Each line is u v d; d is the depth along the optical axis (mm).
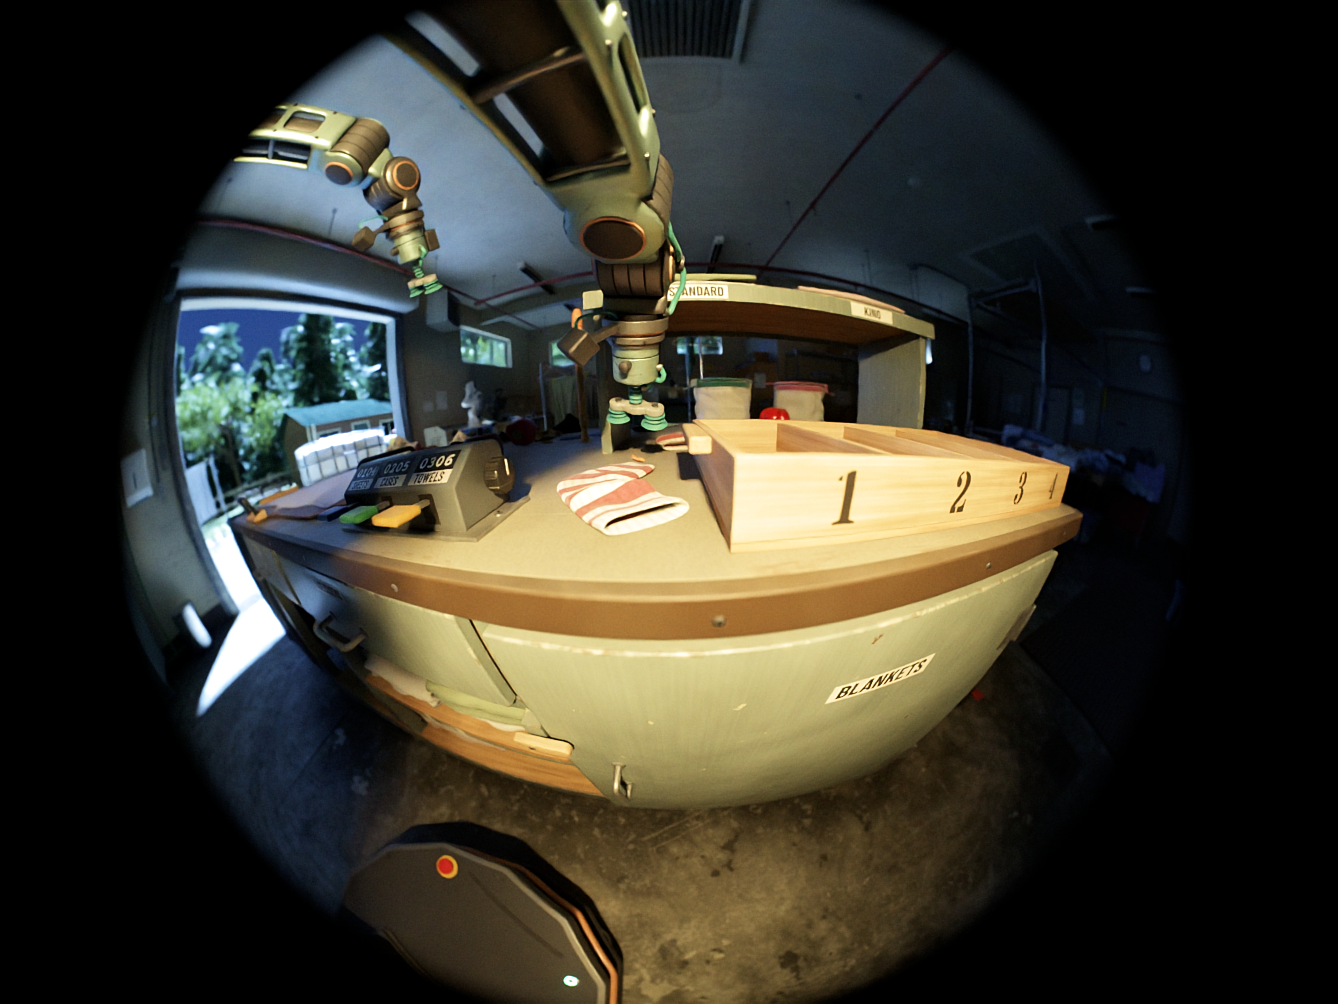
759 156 1138
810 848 251
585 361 209
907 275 2371
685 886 218
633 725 190
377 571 131
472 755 425
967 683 197
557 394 3701
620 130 53
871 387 540
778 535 142
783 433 348
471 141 690
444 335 3248
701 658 151
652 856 298
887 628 142
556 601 121
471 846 239
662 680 161
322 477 1738
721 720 181
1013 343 1474
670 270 194
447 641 176
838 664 154
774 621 119
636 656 152
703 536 168
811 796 387
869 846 194
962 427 3629
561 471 358
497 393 5038
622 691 168
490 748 459
